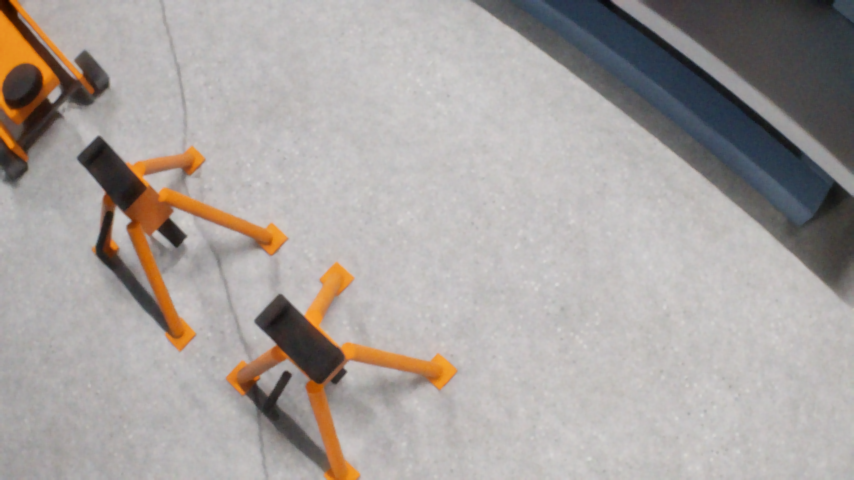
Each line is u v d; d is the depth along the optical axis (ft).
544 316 2.882
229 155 3.105
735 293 2.904
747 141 2.941
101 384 2.791
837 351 2.819
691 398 2.773
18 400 2.760
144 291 2.916
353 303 2.901
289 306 2.078
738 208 3.021
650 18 2.648
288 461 2.707
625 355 2.830
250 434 2.738
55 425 2.731
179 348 2.825
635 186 3.052
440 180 3.061
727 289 2.910
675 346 2.839
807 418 2.734
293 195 3.044
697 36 2.570
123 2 3.392
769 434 2.718
